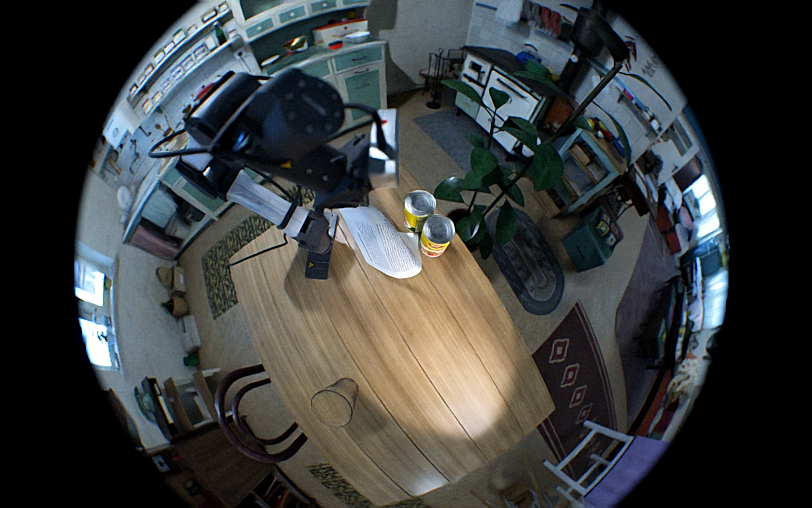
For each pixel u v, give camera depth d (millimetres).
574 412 955
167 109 443
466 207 1433
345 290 519
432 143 1611
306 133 108
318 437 397
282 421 982
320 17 670
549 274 1296
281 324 489
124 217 454
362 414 428
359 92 1260
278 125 98
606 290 1256
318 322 494
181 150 82
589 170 1019
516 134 448
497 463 885
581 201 1175
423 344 484
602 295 1244
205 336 1115
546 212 1418
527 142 428
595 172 1001
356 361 469
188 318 1074
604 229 966
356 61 969
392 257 412
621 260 1341
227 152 106
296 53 739
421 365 469
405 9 836
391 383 455
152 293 816
